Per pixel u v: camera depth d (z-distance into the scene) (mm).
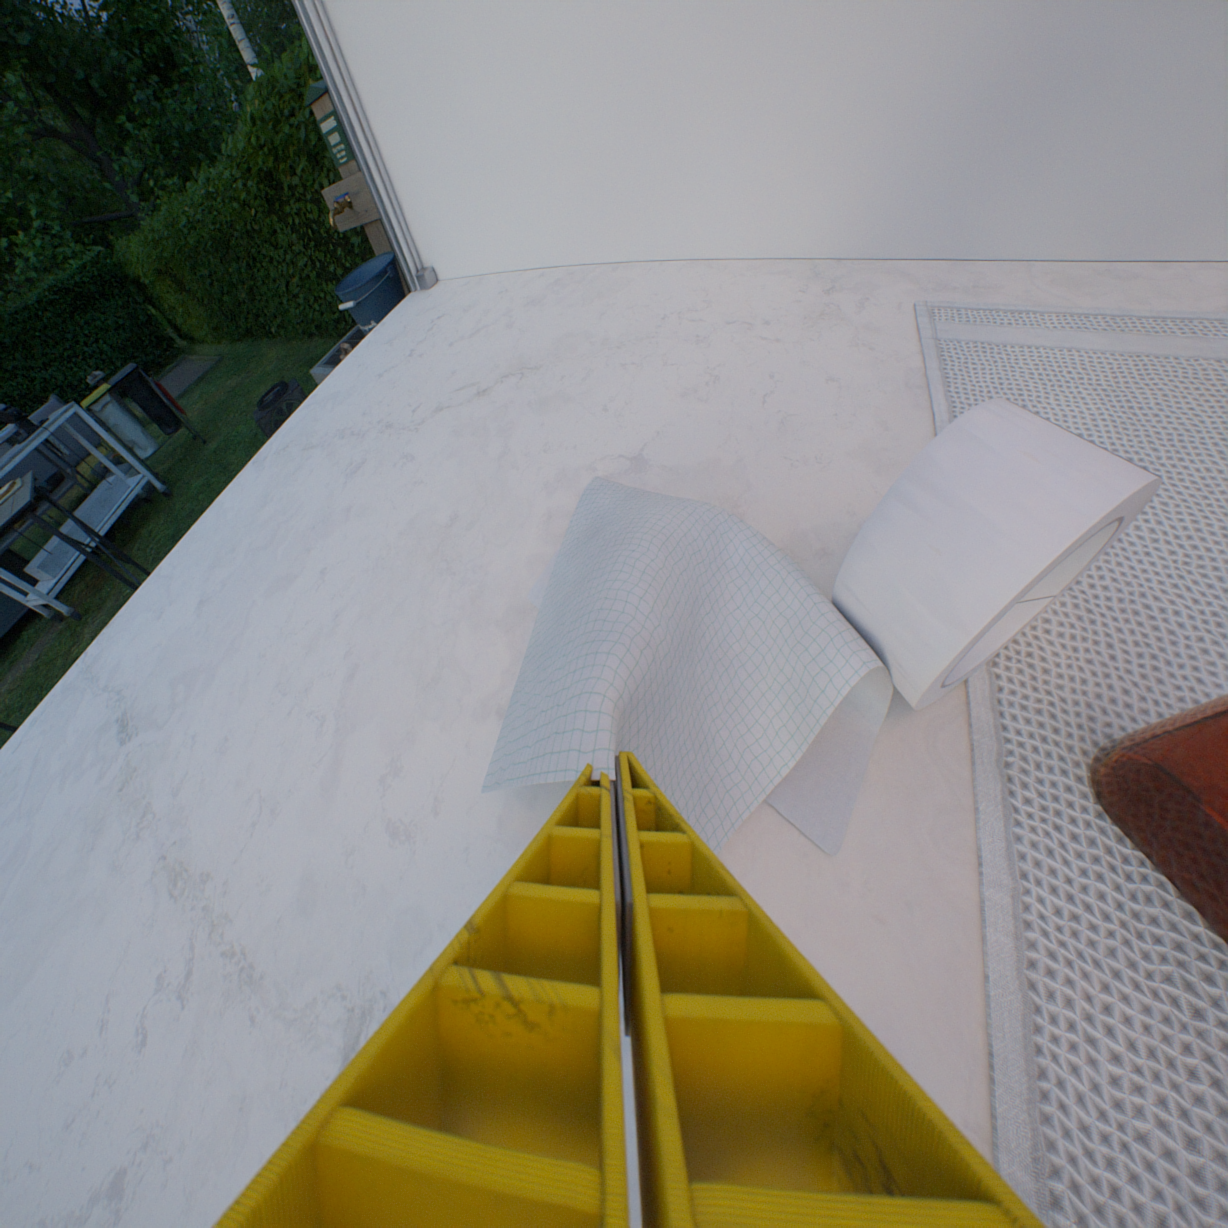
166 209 3186
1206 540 163
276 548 395
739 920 53
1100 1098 96
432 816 207
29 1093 171
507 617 268
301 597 339
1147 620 155
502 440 380
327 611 320
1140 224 269
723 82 358
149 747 290
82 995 193
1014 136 280
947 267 347
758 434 295
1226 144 225
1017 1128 98
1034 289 298
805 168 370
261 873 211
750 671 186
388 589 314
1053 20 236
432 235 668
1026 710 153
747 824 167
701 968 53
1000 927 122
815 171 367
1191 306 242
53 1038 184
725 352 363
